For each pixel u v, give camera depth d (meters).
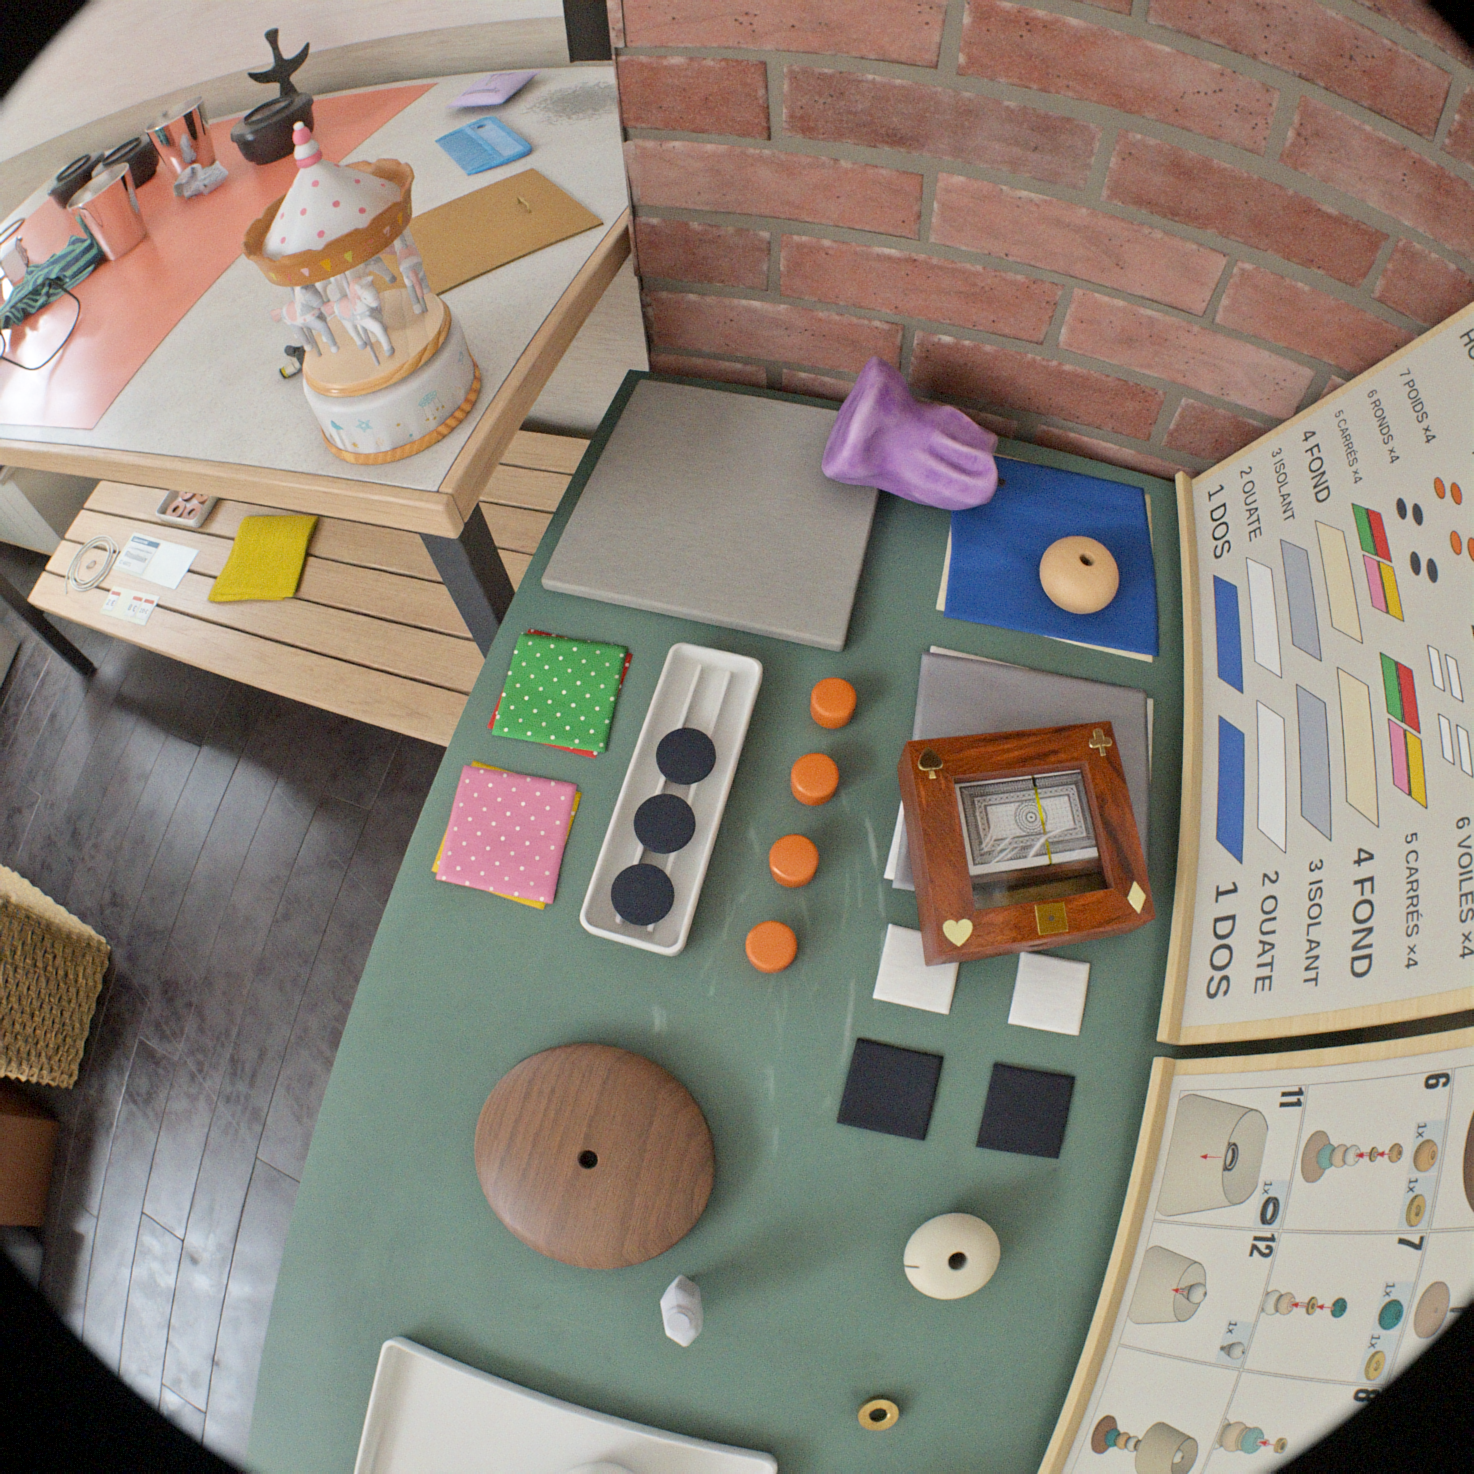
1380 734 0.378
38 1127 0.906
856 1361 0.345
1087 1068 0.425
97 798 1.288
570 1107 0.401
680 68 0.449
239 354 0.556
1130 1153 0.398
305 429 0.505
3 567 1.586
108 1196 0.918
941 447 0.557
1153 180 0.433
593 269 0.578
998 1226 0.383
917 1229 0.374
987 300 0.563
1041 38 0.372
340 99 0.838
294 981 1.152
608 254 0.592
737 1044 0.439
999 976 0.455
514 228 0.609
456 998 0.448
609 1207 0.374
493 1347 0.344
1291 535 0.497
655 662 0.554
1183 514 0.597
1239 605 0.524
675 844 0.480
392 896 0.477
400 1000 0.446
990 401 0.647
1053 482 0.628
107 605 1.203
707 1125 0.405
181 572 1.232
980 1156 0.404
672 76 0.455
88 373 0.570
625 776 0.516
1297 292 0.458
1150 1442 0.260
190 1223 0.925
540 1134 0.393
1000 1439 0.311
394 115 0.778
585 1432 0.316
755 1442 0.318
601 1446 0.311
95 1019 1.080
